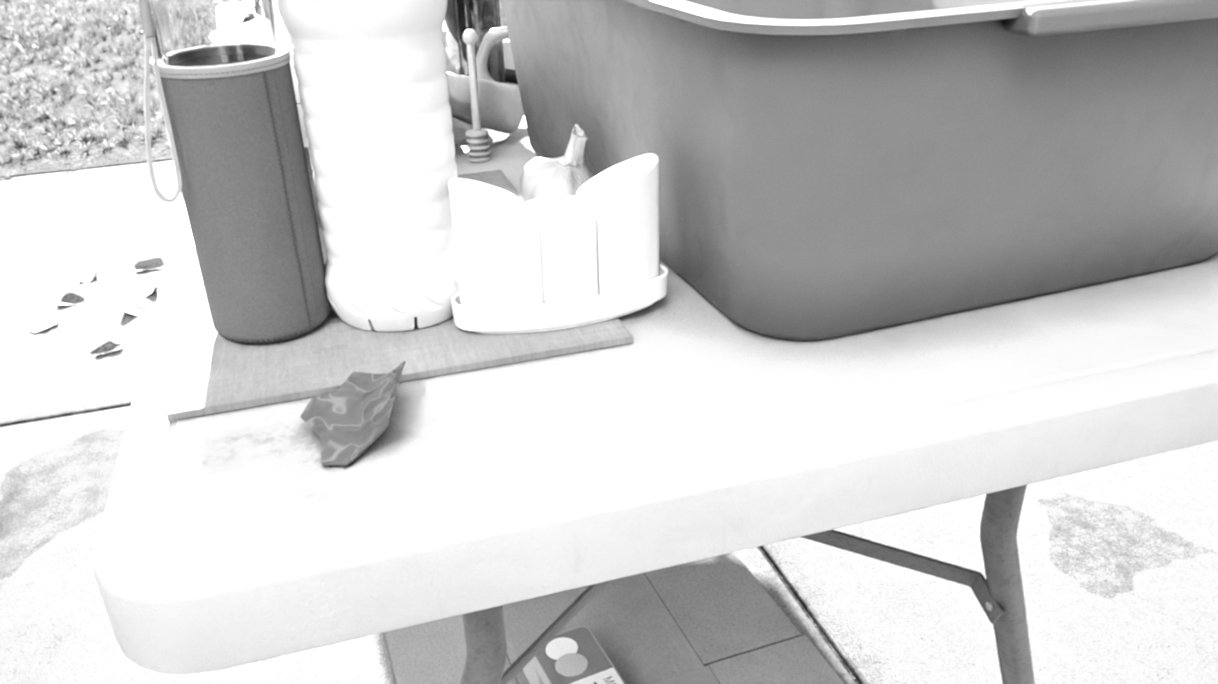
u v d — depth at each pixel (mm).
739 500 416
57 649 1360
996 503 752
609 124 639
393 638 1344
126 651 379
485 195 493
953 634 1334
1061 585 1415
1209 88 515
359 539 379
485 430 448
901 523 1556
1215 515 1549
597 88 641
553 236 507
